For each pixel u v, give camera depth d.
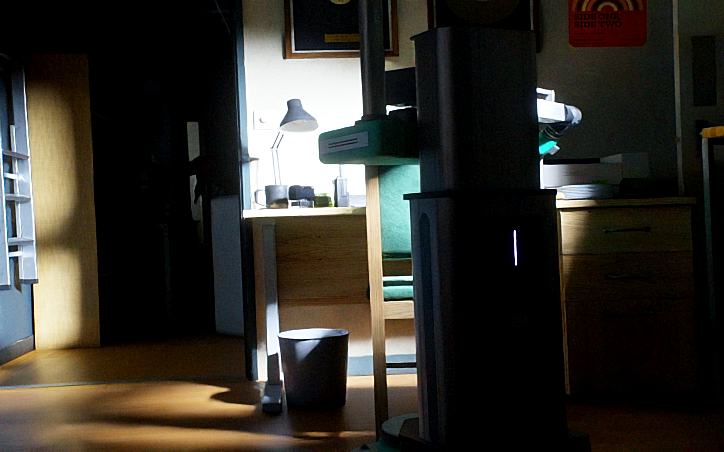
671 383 2.867
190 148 9.849
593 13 3.524
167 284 5.371
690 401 2.848
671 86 3.544
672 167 3.544
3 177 3.894
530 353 1.832
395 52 3.454
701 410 2.718
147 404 3.046
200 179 6.628
